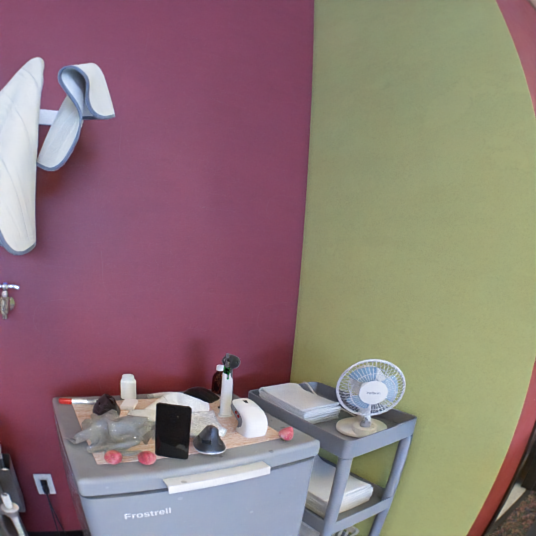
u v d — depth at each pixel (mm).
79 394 1162
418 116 1135
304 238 1620
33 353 1074
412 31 1103
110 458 661
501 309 906
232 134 1411
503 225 908
